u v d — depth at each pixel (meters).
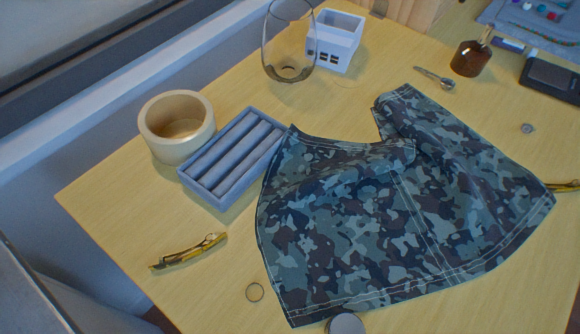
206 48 0.594
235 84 0.511
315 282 0.345
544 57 0.567
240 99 0.494
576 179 0.418
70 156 0.519
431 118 0.478
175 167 0.423
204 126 0.400
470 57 0.507
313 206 0.390
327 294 0.338
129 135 0.592
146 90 0.539
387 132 0.461
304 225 0.378
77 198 0.395
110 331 0.513
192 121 0.467
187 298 0.335
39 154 0.453
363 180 0.417
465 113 0.489
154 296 0.336
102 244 0.365
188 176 0.383
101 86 0.515
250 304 0.334
